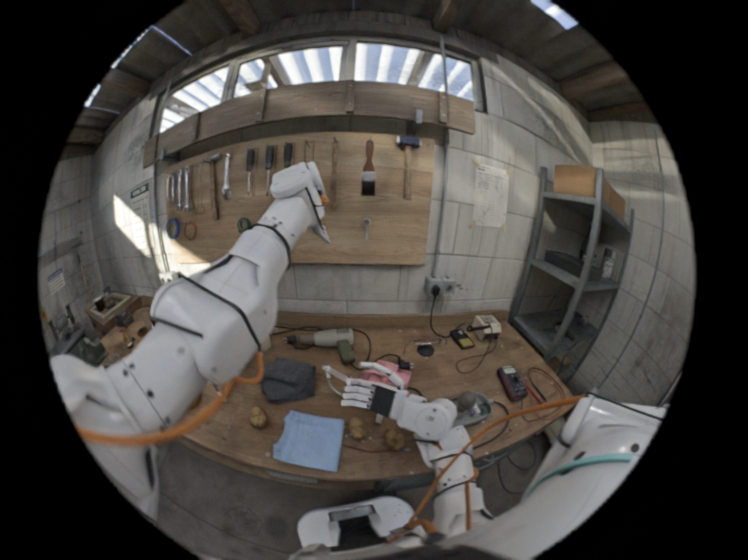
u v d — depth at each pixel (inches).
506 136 25.78
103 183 17.70
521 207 31.33
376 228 31.32
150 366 3.55
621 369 16.03
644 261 12.82
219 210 28.24
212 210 27.04
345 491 27.10
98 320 16.43
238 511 14.43
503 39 13.13
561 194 22.78
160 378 3.64
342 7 13.01
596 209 15.42
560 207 30.93
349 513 18.16
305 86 19.16
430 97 20.52
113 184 19.92
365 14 14.43
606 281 22.35
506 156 27.41
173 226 28.05
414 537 3.77
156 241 29.50
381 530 10.40
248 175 25.18
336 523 11.65
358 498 25.44
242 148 24.59
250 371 24.16
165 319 5.30
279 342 31.24
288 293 36.08
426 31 16.42
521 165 27.90
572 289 40.60
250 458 12.28
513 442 13.46
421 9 11.97
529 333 32.28
